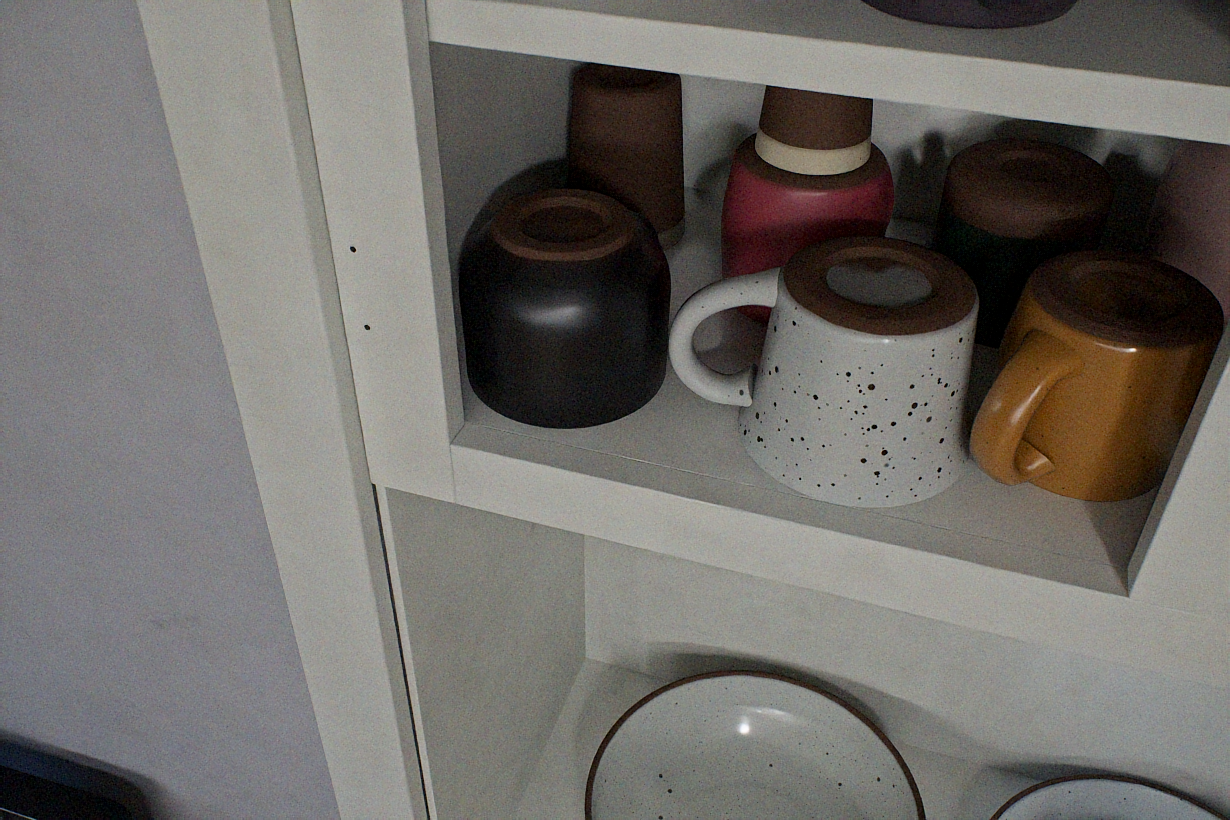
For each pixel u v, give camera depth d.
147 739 0.839
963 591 0.490
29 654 0.820
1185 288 0.488
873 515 0.503
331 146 0.460
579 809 0.966
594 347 0.521
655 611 1.023
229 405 0.583
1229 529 0.429
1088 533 0.494
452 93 0.540
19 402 0.641
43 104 0.503
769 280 0.504
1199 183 0.554
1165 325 0.465
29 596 0.769
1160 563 0.448
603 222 0.539
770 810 0.953
